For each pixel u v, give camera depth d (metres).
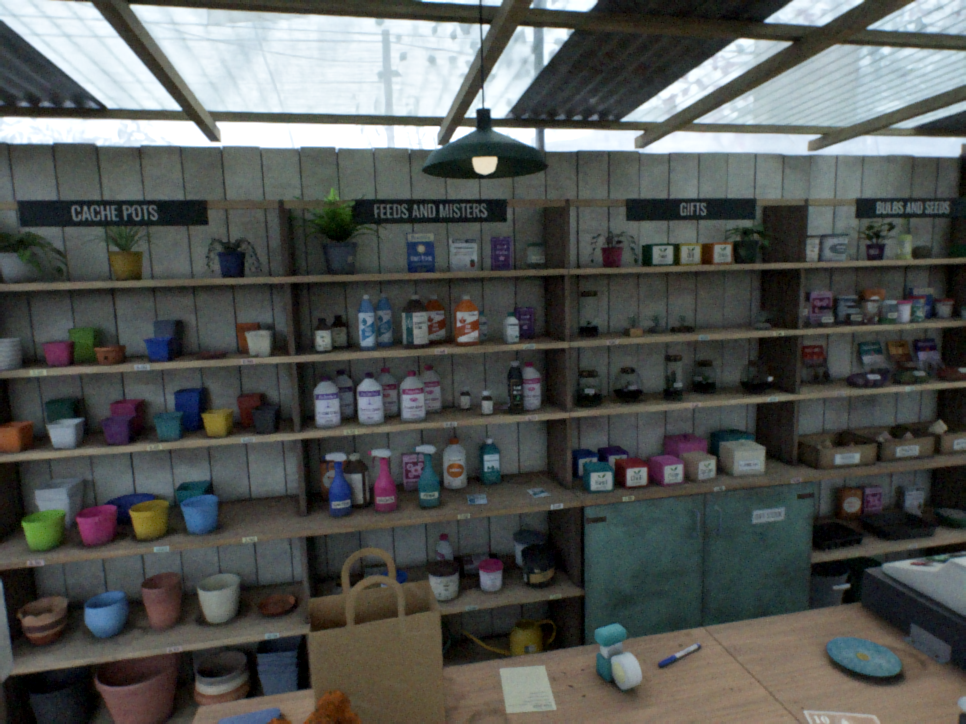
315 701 1.145
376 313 2.572
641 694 1.319
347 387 2.573
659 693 1.320
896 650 1.444
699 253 2.737
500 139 1.349
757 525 2.700
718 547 2.673
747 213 2.643
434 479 2.478
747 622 1.576
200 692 2.438
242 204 2.235
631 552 2.587
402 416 2.504
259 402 2.489
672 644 1.492
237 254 2.339
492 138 1.350
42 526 2.155
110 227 2.262
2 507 2.316
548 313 2.765
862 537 2.927
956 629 1.375
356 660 1.157
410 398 2.485
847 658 1.413
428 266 2.487
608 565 2.572
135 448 2.261
